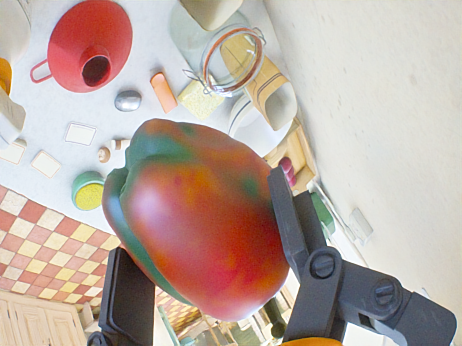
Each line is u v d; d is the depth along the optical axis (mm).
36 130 425
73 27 342
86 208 574
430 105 247
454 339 507
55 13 327
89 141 511
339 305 88
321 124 723
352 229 946
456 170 255
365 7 254
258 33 569
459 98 194
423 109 264
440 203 330
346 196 958
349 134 563
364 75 355
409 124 313
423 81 237
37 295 2039
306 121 862
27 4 266
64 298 2304
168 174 114
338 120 577
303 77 618
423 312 70
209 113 624
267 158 902
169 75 526
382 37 261
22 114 207
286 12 460
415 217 450
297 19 440
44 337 1875
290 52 588
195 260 115
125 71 466
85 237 1952
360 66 350
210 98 596
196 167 119
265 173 140
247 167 134
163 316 3546
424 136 292
